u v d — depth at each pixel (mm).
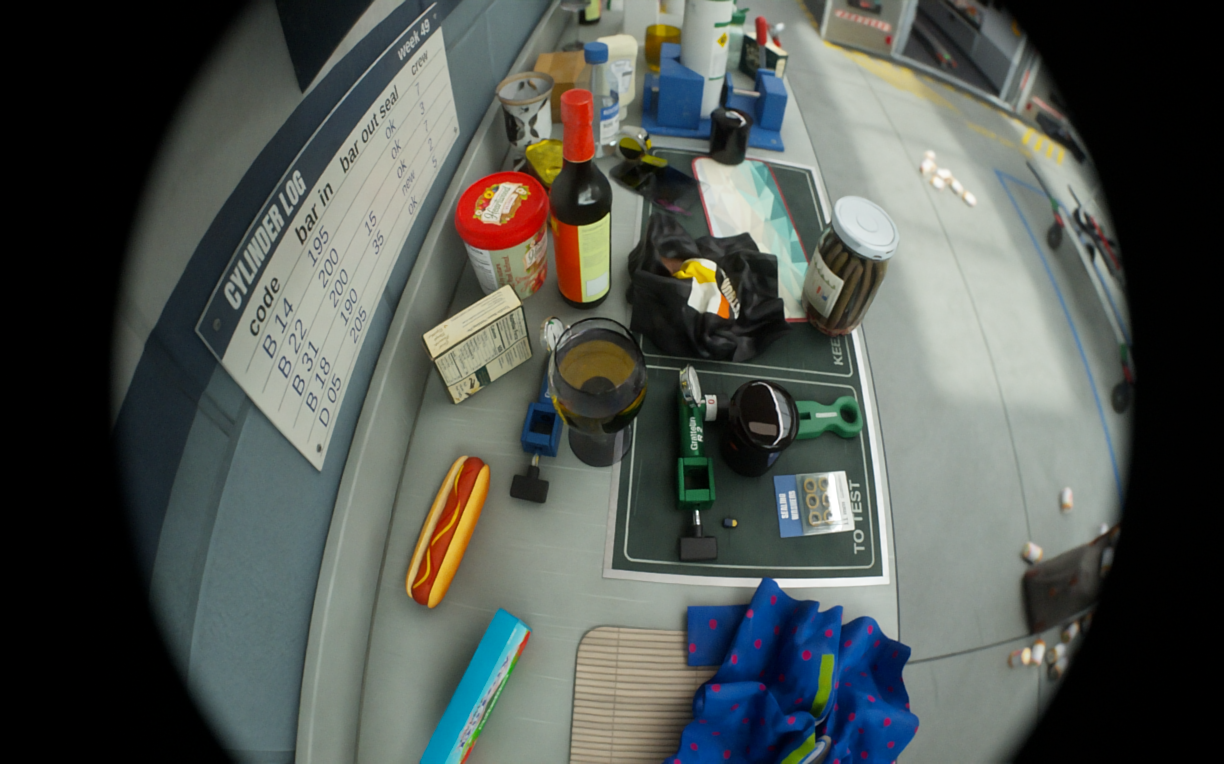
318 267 351
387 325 505
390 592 439
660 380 563
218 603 234
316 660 320
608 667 413
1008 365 1699
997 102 3252
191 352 217
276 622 302
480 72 662
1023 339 1777
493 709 391
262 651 277
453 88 577
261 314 283
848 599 442
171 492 199
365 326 444
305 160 305
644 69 936
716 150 742
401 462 501
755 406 459
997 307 1862
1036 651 1076
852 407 535
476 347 497
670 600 447
